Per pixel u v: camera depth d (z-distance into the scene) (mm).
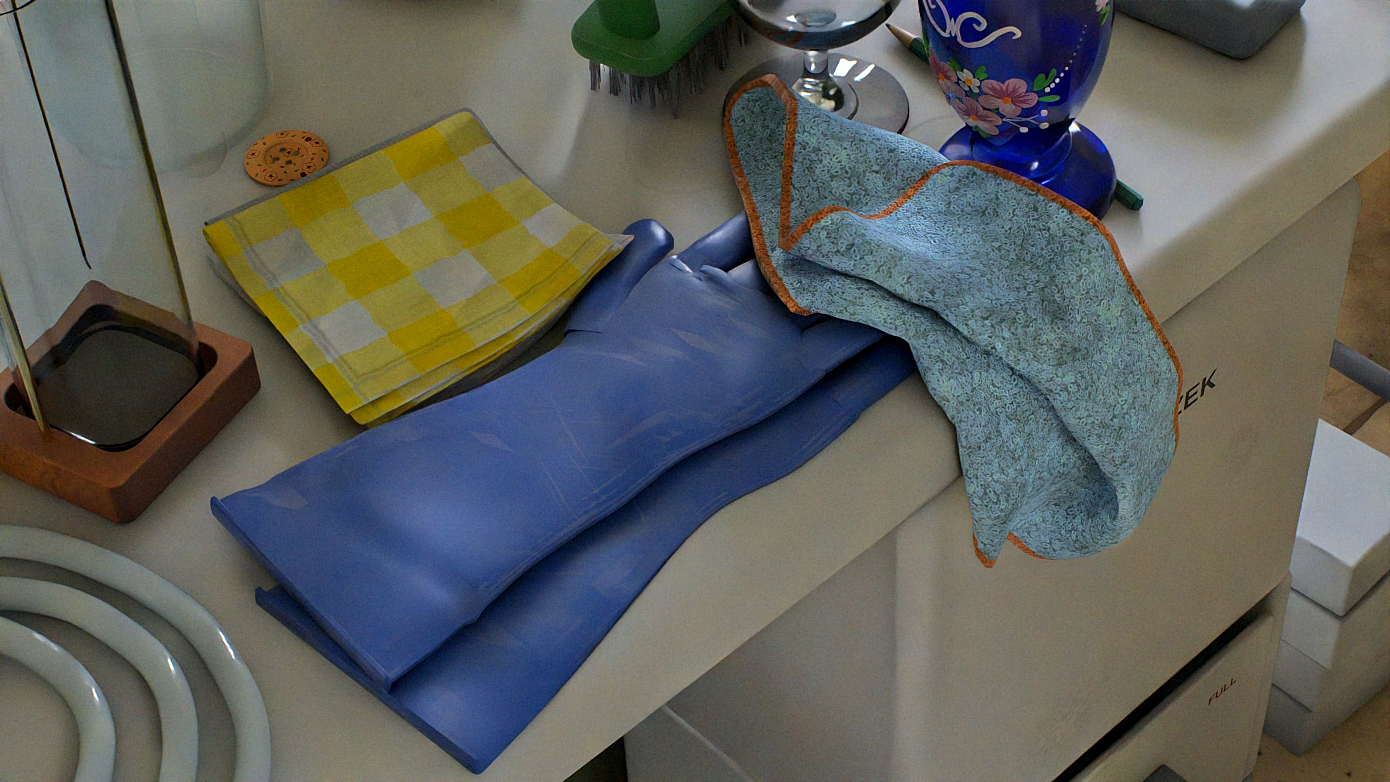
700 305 972
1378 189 2145
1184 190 1032
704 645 893
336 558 886
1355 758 1727
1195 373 1245
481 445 925
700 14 1071
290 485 915
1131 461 990
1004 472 953
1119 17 1116
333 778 839
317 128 1084
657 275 988
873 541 946
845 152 1004
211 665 863
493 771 843
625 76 1094
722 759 1421
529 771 853
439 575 881
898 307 945
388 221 1018
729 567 898
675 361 949
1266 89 1076
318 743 849
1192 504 1328
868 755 1279
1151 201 1028
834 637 1239
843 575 1199
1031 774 1364
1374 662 1725
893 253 945
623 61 1056
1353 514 1619
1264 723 1738
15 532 907
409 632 862
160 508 929
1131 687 1402
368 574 880
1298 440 1388
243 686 853
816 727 1307
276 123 1088
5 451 930
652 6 1051
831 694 1274
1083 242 958
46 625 891
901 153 1006
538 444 921
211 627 872
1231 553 1404
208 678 871
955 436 949
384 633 861
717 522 913
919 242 967
